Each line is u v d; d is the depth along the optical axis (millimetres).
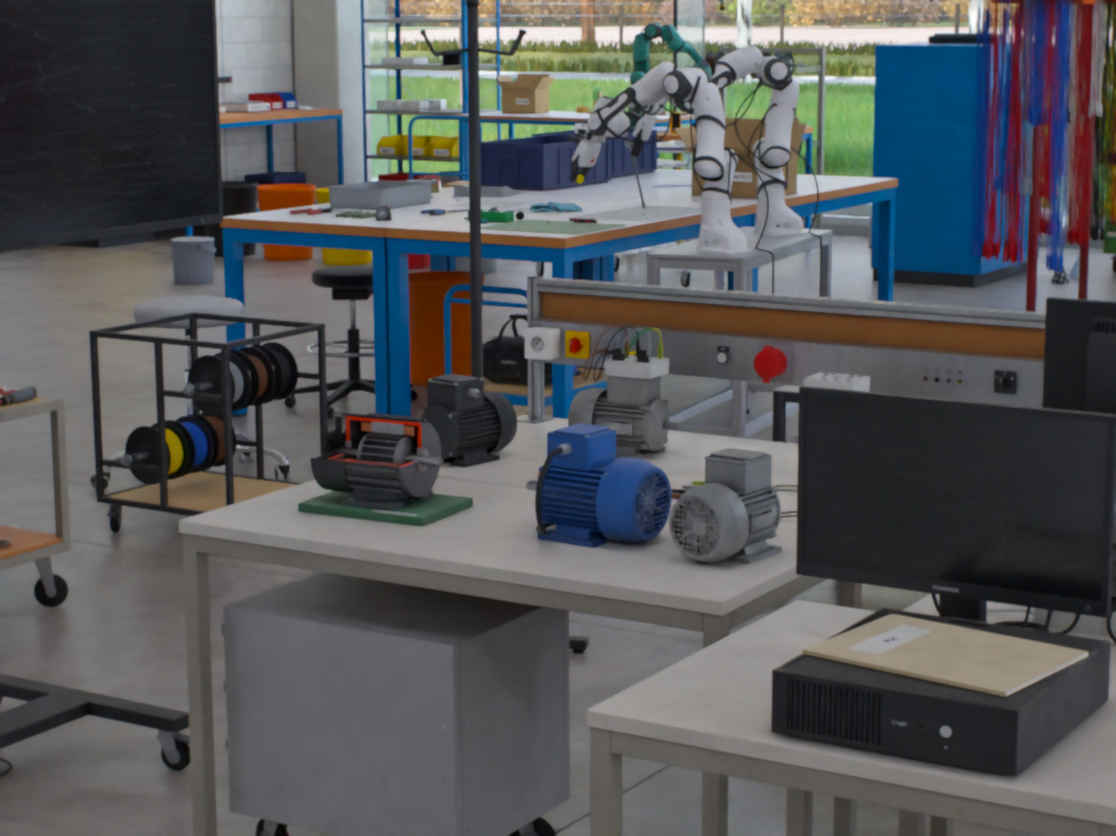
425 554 4158
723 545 4024
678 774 5190
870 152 24358
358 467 4444
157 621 6486
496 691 4391
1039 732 3011
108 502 7539
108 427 9417
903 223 13889
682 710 3244
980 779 2952
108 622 6479
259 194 15290
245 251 15590
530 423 5424
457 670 4265
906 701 3011
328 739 4445
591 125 8811
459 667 4270
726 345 5118
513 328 9328
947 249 13766
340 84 18330
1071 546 3374
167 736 5213
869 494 3535
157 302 8244
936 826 4356
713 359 5141
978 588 3461
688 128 10493
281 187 15550
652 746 3204
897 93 13771
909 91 13729
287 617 4450
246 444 7837
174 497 7559
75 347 11576
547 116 17051
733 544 4036
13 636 6342
